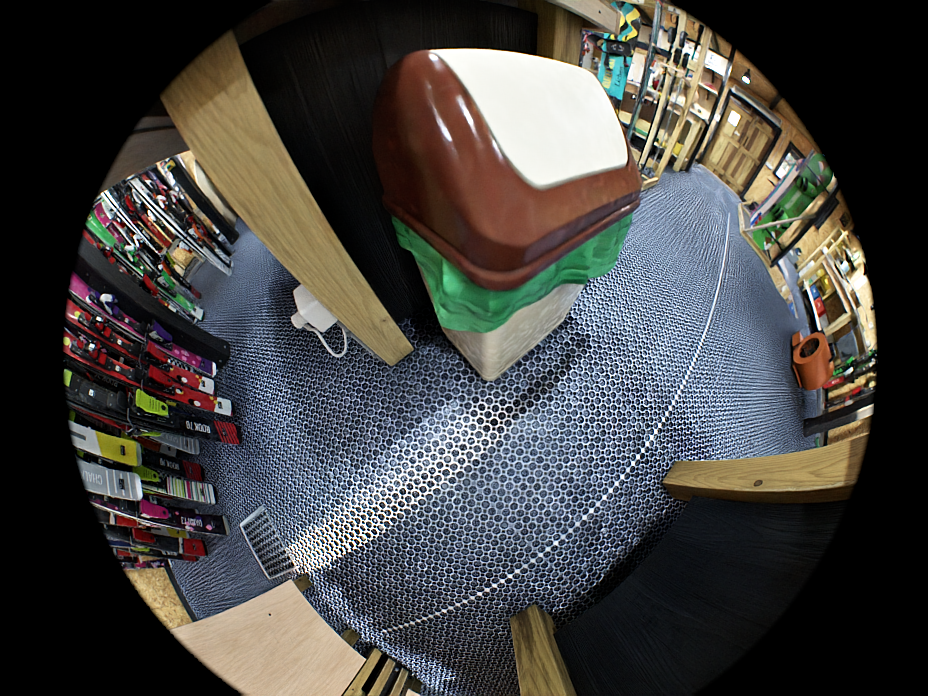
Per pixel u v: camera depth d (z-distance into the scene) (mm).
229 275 993
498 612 386
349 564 451
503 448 579
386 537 496
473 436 590
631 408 586
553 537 476
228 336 796
